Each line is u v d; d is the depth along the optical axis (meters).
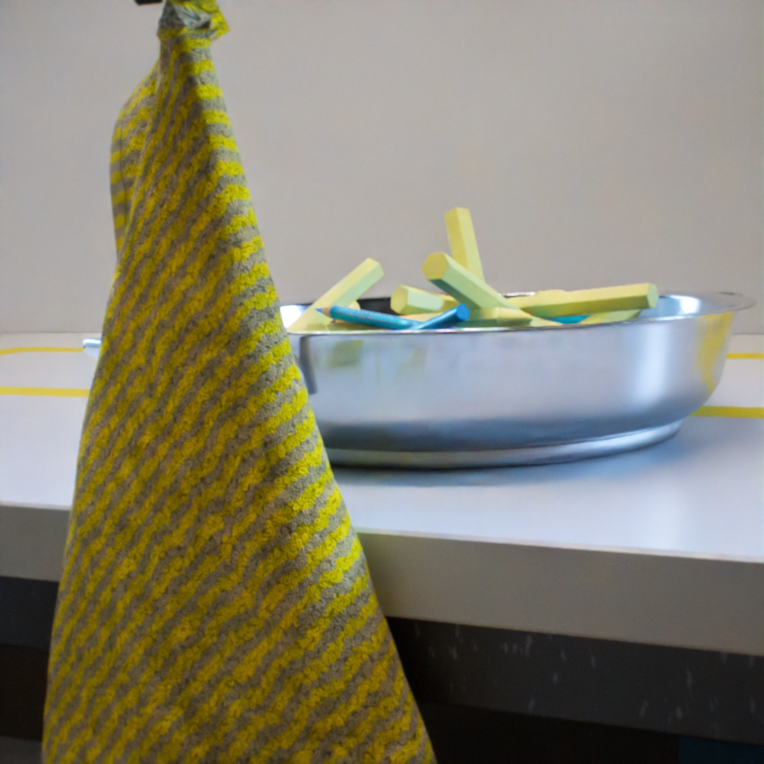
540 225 1.205
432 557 0.444
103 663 0.469
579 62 1.171
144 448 0.457
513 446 0.550
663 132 1.147
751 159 1.118
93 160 1.412
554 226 1.199
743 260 1.130
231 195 0.446
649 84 1.147
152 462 0.454
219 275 0.443
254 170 1.328
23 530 0.521
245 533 0.436
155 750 0.452
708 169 1.134
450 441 0.542
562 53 1.177
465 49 1.216
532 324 0.614
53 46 1.417
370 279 0.677
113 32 1.381
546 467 0.554
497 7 1.198
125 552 0.461
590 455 0.567
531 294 0.782
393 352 0.527
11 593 0.541
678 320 0.553
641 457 0.570
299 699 0.429
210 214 0.446
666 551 0.410
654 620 0.413
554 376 0.531
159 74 0.465
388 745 0.428
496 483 0.524
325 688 0.427
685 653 0.420
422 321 0.575
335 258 1.300
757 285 1.128
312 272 1.313
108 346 0.469
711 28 1.119
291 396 0.440
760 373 0.854
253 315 0.441
